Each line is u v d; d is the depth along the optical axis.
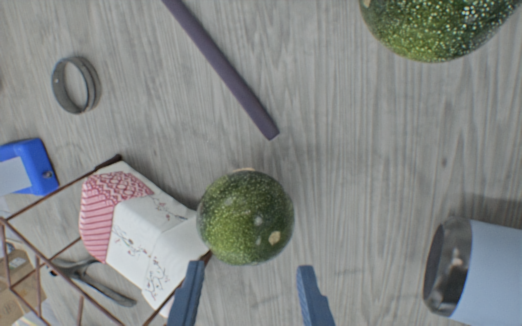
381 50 0.254
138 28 0.357
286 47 0.291
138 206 0.388
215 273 0.446
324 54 0.278
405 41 0.183
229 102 0.339
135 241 0.398
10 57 0.488
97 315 0.675
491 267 0.209
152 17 0.343
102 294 0.587
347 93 0.281
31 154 0.507
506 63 0.217
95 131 0.453
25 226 0.679
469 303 0.215
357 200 0.313
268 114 0.317
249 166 0.357
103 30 0.381
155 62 0.363
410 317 0.330
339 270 0.352
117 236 0.412
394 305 0.335
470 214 0.266
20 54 0.473
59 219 0.593
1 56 0.498
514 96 0.221
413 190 0.283
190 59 0.341
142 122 0.406
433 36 0.171
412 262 0.308
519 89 0.218
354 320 0.367
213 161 0.377
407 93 0.257
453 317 0.230
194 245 0.361
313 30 0.274
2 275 2.052
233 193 0.283
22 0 0.428
